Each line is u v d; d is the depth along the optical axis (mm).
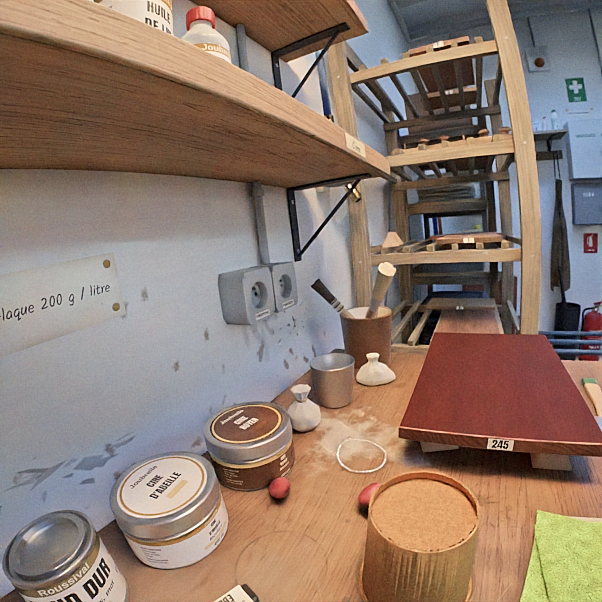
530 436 257
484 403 333
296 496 308
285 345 611
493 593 165
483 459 312
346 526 260
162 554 214
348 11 431
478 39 573
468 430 291
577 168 1771
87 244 288
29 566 145
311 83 702
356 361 617
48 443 245
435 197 1330
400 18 1903
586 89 1653
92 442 286
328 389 475
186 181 398
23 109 136
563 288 1931
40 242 246
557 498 229
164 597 192
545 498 234
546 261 2144
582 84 1656
